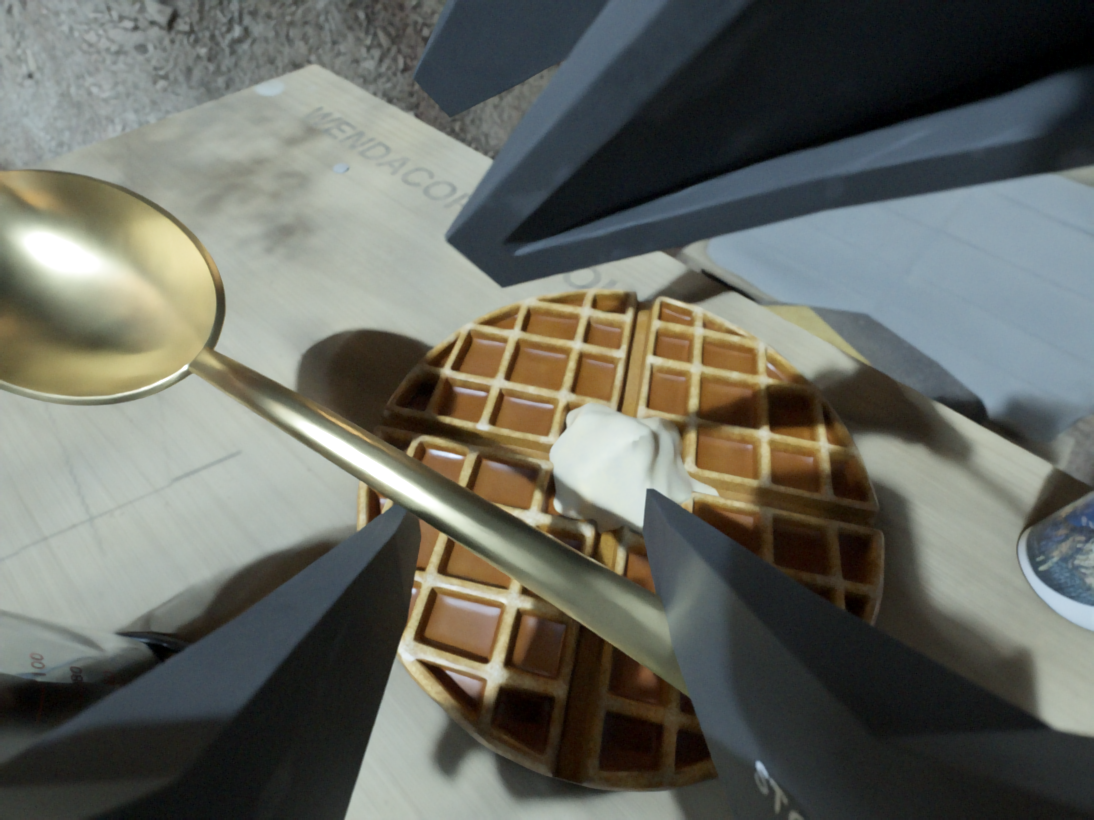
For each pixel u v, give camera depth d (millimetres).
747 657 60
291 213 266
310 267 243
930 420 203
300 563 163
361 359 212
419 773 133
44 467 179
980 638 157
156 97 666
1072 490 187
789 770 54
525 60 101
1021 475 190
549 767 121
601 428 154
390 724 139
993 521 179
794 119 52
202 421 192
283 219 263
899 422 202
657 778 121
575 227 59
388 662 78
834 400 207
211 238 253
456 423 176
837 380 213
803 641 53
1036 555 163
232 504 174
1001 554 172
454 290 237
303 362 210
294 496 176
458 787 132
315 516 172
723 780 69
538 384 193
